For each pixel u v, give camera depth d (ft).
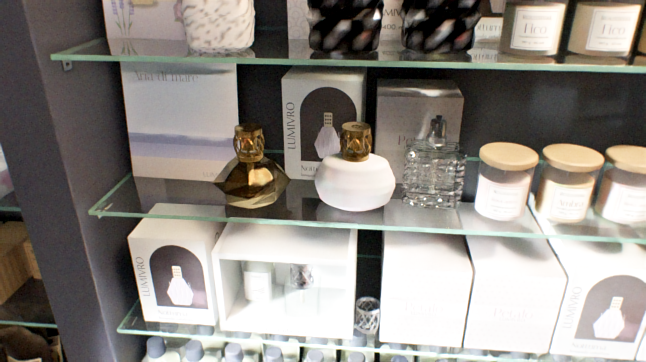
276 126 3.297
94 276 2.710
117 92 2.865
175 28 2.550
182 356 3.387
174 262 2.807
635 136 3.076
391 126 2.736
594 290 2.561
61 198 2.494
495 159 2.345
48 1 2.227
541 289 2.592
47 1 2.220
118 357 3.017
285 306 3.044
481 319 2.717
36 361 3.279
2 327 3.286
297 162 2.892
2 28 2.132
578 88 2.984
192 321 2.992
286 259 2.677
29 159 2.411
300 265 2.803
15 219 3.868
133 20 2.570
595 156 2.376
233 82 2.695
